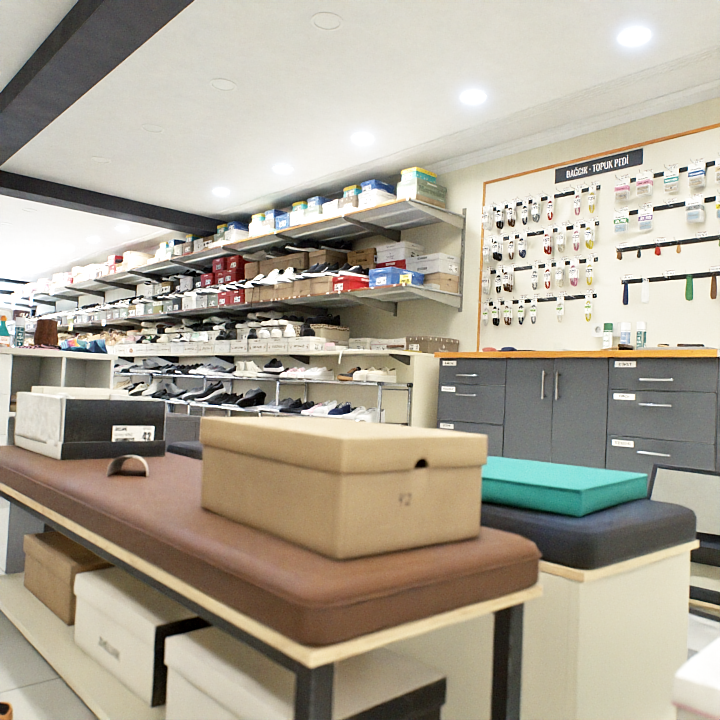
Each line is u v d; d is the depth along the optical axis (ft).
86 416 4.836
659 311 12.638
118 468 4.324
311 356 18.144
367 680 2.887
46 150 17.445
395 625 2.312
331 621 2.108
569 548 3.223
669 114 12.785
